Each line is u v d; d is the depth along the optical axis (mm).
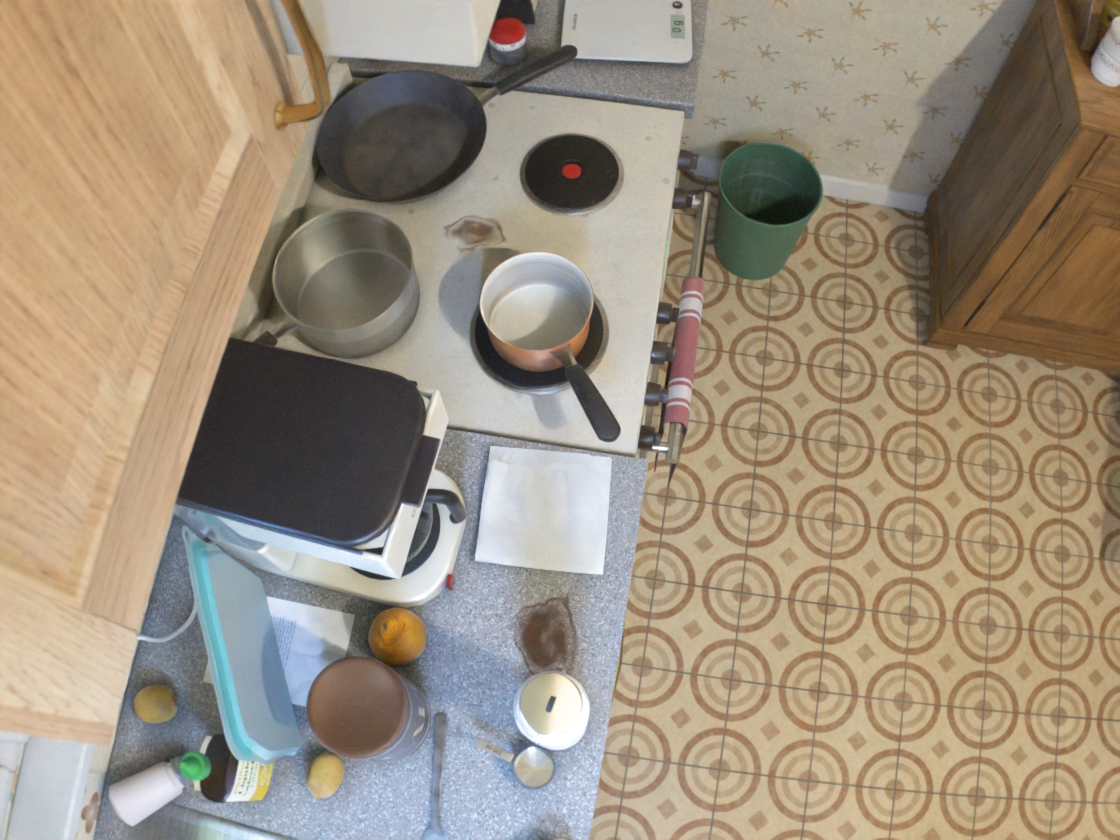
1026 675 1899
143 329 462
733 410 2166
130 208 417
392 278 1276
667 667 1935
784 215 2299
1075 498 2060
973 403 2163
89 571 426
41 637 385
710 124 2249
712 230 2366
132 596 472
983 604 1968
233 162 520
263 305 1251
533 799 1007
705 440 2138
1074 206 1596
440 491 978
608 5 1465
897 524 2048
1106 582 1975
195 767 825
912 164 2229
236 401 853
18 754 832
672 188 1342
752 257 2189
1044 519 2042
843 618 1967
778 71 2028
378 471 823
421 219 1328
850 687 1907
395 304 1156
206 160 494
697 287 1426
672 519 2065
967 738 1851
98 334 409
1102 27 1464
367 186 1341
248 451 832
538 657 1072
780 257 2200
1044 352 2097
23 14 303
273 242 1265
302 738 1036
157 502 491
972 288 1933
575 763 1023
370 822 997
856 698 1897
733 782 1836
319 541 803
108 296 412
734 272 2295
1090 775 1800
